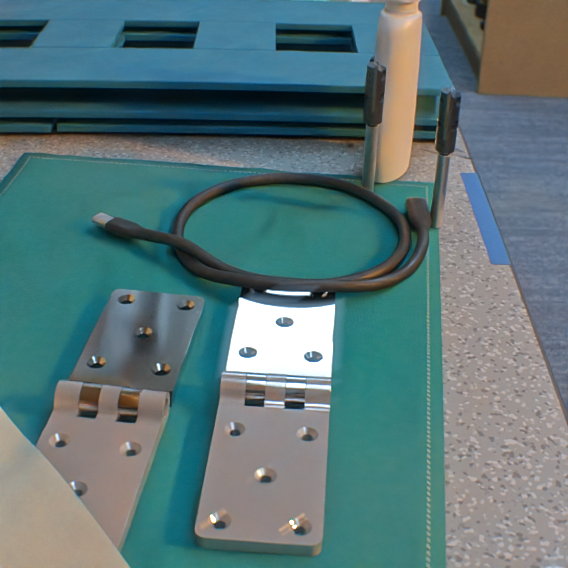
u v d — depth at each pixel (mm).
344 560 380
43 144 694
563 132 2711
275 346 485
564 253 2149
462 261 574
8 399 456
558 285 2038
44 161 668
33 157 672
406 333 510
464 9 3293
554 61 2870
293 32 831
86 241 579
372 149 618
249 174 658
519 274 2070
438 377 479
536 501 411
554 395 472
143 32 823
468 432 448
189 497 407
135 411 437
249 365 472
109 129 703
